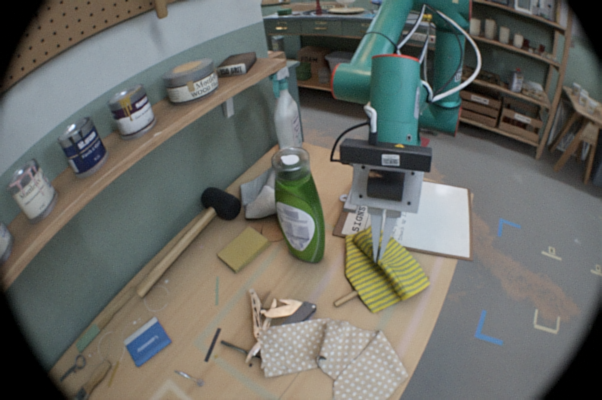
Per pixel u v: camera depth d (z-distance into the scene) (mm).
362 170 443
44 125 331
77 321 454
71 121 380
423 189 679
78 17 297
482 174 1757
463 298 1137
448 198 645
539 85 1682
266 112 865
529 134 1760
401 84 383
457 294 1160
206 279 553
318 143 2211
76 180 353
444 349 973
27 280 334
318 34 2163
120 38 406
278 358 410
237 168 834
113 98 395
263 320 478
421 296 476
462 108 2167
